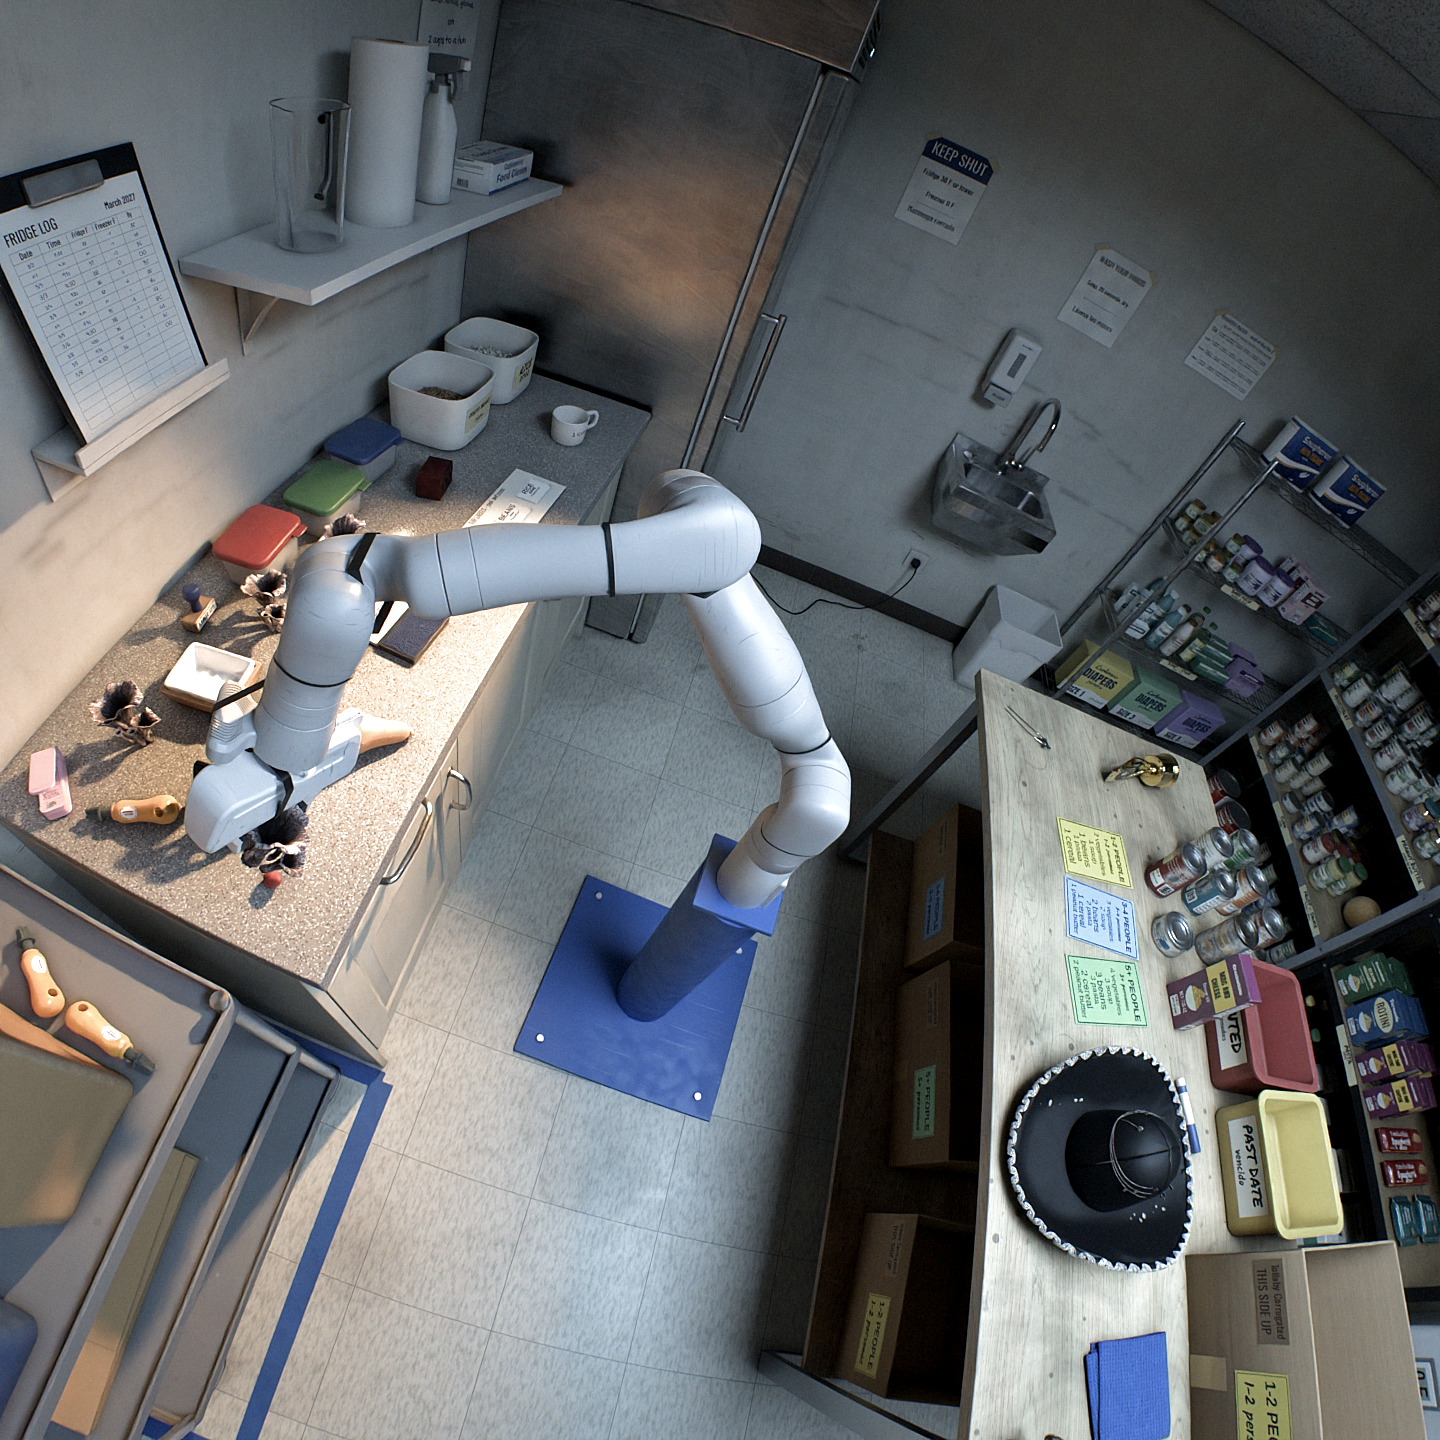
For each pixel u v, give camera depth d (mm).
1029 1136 869
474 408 1337
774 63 1070
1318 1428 478
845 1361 1050
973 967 1512
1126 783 1449
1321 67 1098
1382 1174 1309
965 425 2270
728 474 2629
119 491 770
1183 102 1356
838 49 1029
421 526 1210
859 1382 976
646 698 2280
